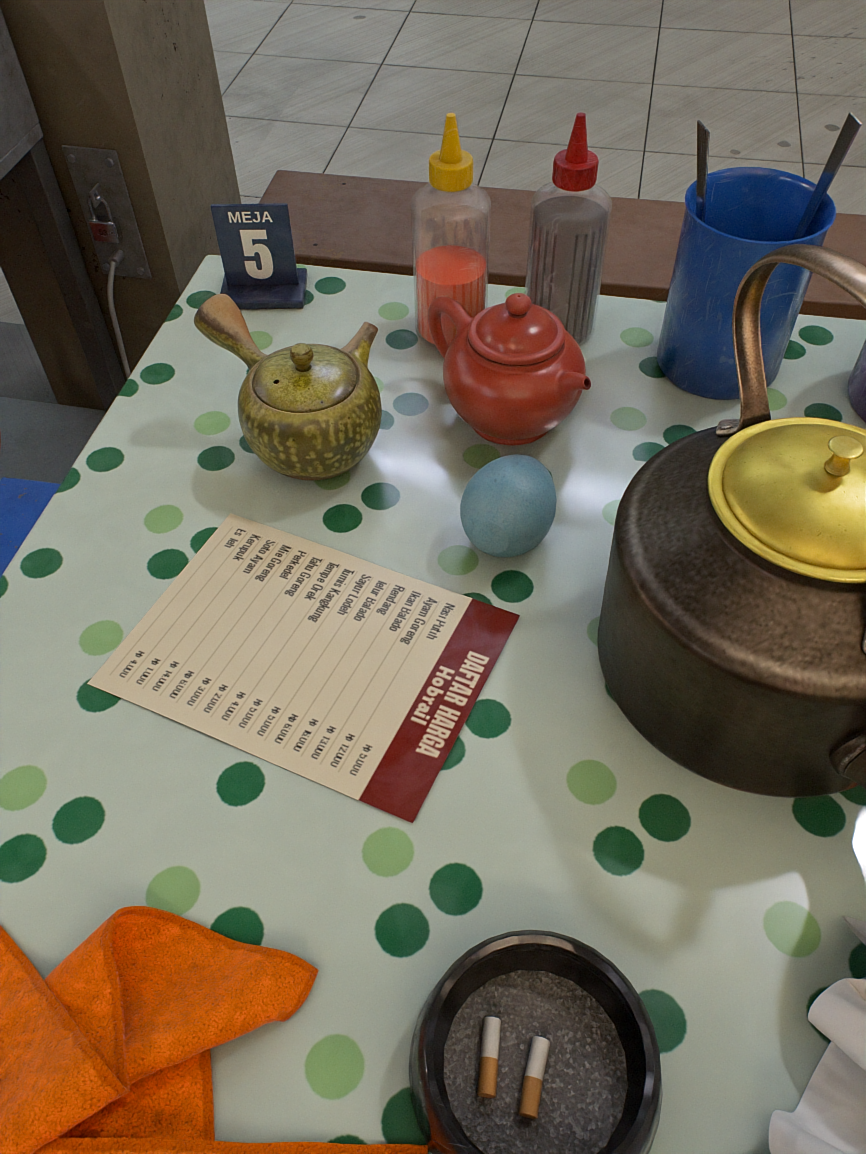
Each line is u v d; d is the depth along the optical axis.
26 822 0.493
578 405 0.702
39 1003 0.423
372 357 0.741
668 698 0.478
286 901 0.465
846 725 0.437
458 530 0.623
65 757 0.517
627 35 2.947
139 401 0.709
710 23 2.996
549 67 2.810
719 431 0.511
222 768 0.512
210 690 0.543
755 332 0.491
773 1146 0.380
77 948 0.438
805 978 0.441
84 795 0.503
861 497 0.432
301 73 2.796
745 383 0.494
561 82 2.746
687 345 0.682
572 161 0.646
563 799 0.499
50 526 0.628
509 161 2.455
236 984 0.427
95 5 1.191
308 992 0.433
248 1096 0.411
